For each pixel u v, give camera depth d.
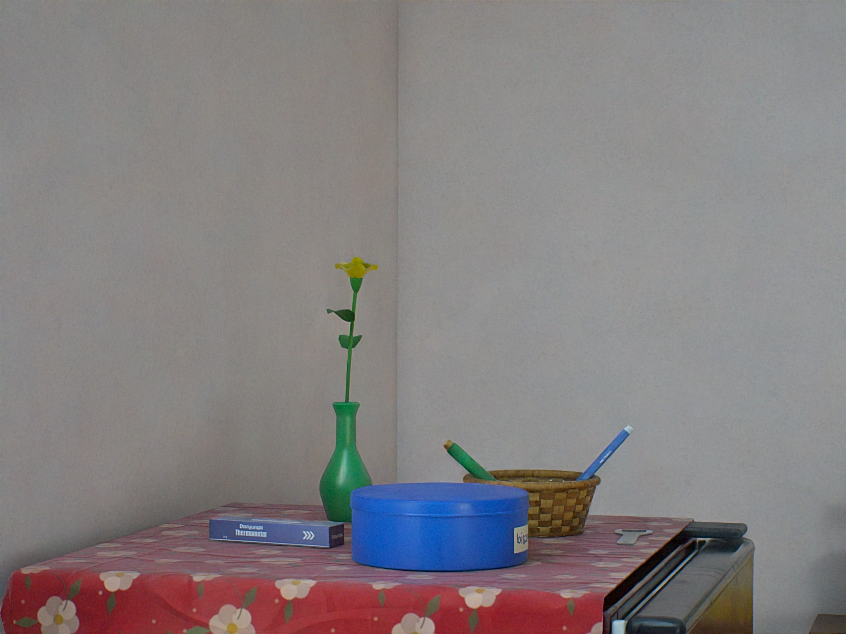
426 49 3.360
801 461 3.223
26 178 2.065
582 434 3.310
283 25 2.817
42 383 2.105
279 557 2.041
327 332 3.021
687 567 2.110
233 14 2.629
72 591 1.932
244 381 2.682
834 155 3.199
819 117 3.203
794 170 3.215
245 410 2.687
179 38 2.453
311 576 1.916
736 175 3.238
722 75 3.239
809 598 3.224
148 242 2.369
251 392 2.709
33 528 2.088
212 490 2.575
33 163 2.080
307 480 2.939
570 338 3.311
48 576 1.942
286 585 1.884
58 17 2.132
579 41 3.296
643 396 3.283
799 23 3.207
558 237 3.312
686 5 3.251
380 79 3.273
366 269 2.326
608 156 3.288
